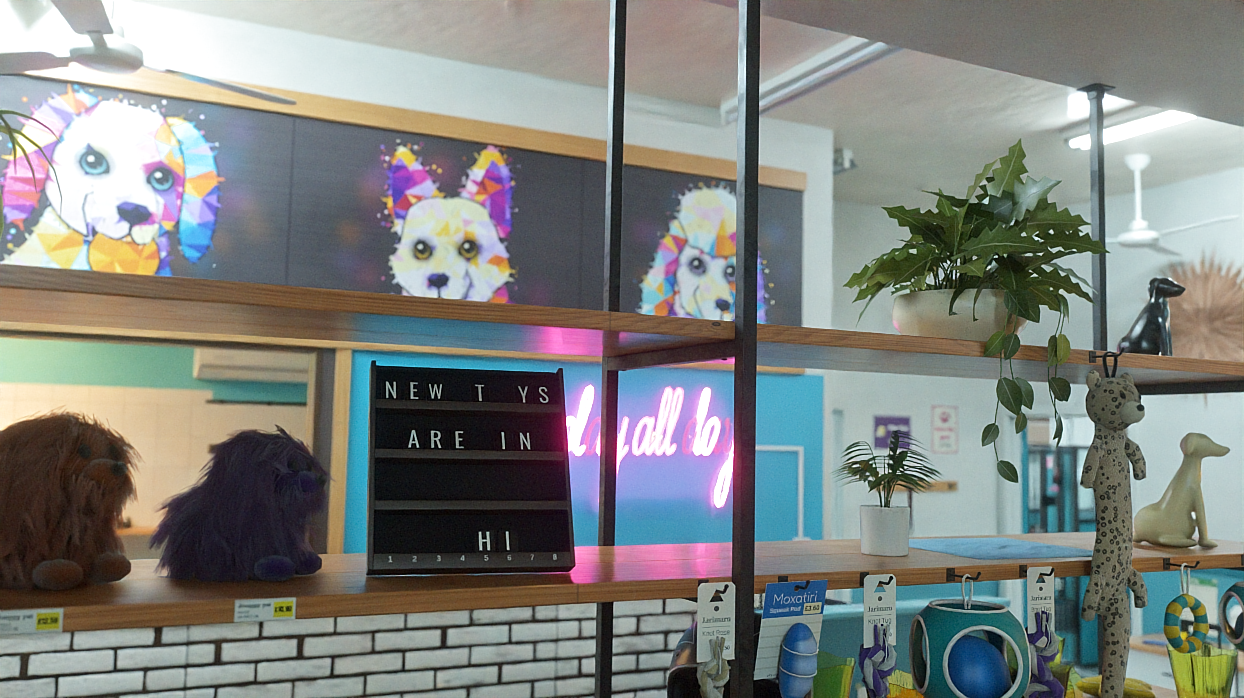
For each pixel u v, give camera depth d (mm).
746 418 1550
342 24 3952
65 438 1306
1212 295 5752
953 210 2080
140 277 1224
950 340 1772
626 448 4503
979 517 6999
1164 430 6001
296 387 7133
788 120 5018
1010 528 7005
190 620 1223
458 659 4118
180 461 6781
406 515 1514
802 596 1565
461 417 1601
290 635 3850
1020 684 1616
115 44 3013
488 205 4324
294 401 7121
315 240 4004
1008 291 1821
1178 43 2343
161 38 3815
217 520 1380
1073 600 8877
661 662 4509
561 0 3692
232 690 3746
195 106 3845
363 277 4076
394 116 4151
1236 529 5589
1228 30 2265
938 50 2415
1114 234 6376
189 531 1389
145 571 1470
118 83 3715
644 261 4631
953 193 6406
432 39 4083
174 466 6763
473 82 4338
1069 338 6631
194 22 3869
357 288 4063
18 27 3613
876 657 1596
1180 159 5548
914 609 3768
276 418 7058
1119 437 1870
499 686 4183
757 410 4849
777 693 1753
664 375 4644
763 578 1576
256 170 3925
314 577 1446
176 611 1217
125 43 3035
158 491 6712
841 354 1807
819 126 5103
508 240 4353
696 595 1523
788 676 1528
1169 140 5211
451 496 1545
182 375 6820
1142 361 1981
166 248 3769
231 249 3867
